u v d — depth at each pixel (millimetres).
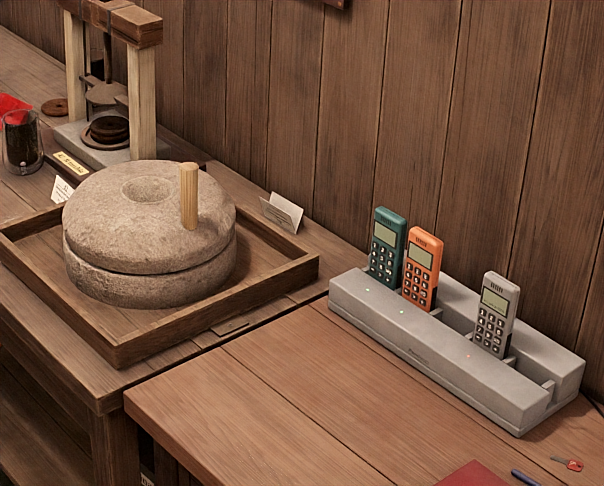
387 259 1781
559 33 1499
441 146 1760
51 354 1710
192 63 2227
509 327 1626
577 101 1516
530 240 1678
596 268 1592
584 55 1478
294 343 1762
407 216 1881
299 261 1871
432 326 1716
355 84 1869
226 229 1826
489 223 1735
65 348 1721
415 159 1818
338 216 2028
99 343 1695
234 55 2107
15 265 1864
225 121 2208
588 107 1505
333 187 2011
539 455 1561
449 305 1741
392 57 1776
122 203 1807
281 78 2019
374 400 1653
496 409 1601
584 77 1492
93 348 1720
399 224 1735
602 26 1437
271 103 2068
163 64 2312
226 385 1667
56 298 1769
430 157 1789
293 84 1998
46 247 1939
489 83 1634
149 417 1599
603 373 1648
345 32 1842
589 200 1561
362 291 1788
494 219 1724
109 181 1870
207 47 2167
